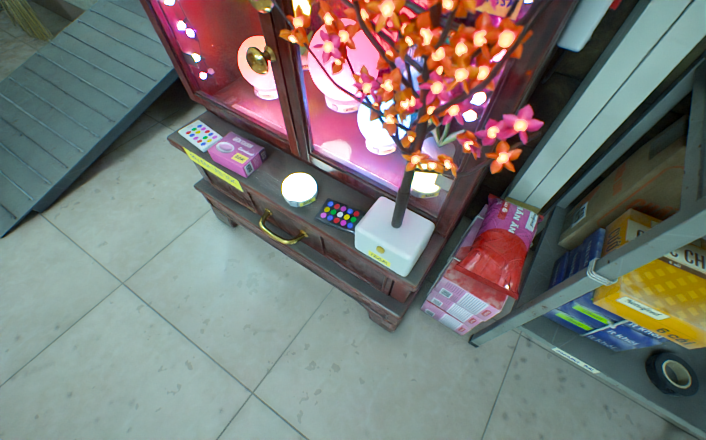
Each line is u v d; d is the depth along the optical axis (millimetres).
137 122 1064
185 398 626
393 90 241
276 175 566
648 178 420
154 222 849
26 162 881
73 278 753
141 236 823
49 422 596
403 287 528
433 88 233
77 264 773
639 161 449
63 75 994
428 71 226
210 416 611
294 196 509
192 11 522
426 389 652
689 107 445
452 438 607
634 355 494
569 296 391
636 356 494
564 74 504
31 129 925
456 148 574
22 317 699
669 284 370
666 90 433
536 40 222
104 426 596
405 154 315
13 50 1269
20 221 834
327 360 675
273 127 565
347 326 716
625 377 476
